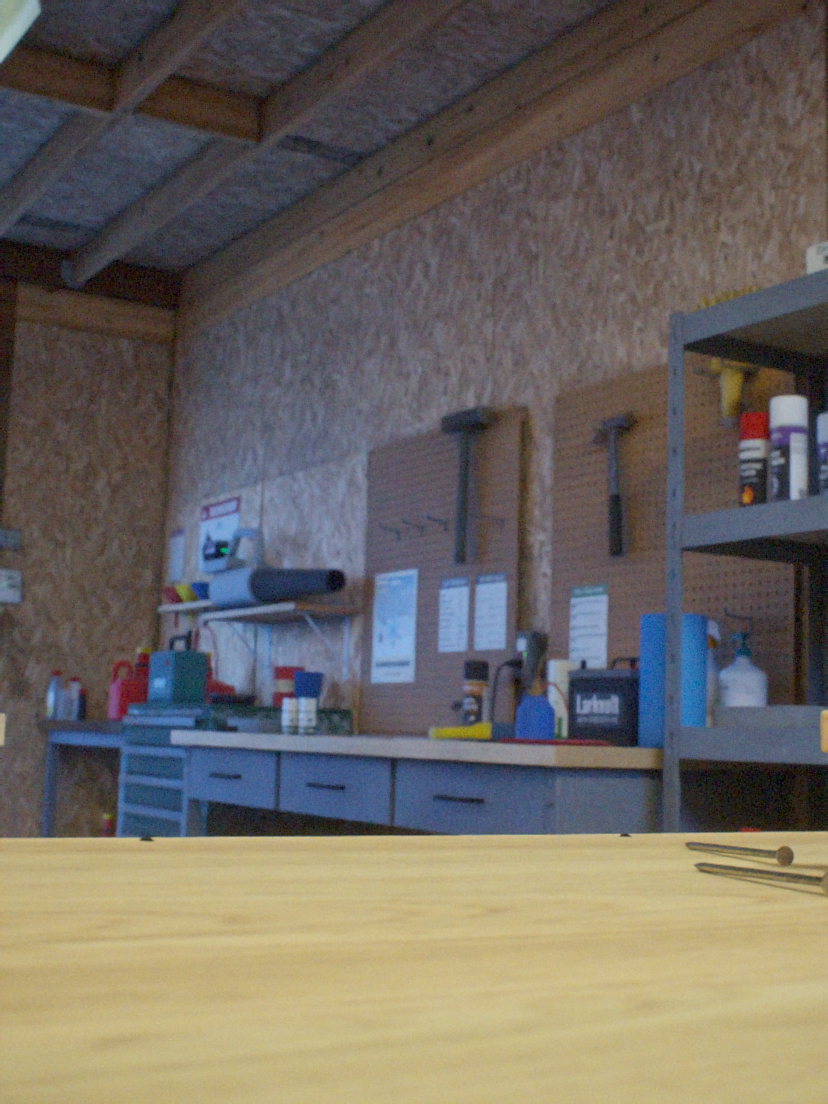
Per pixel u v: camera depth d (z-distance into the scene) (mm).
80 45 4112
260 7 3865
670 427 2788
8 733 5679
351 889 506
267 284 5431
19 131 4731
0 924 389
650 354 3522
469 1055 249
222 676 5423
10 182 5150
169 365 6157
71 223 5594
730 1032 276
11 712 5692
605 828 2751
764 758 2505
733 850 699
